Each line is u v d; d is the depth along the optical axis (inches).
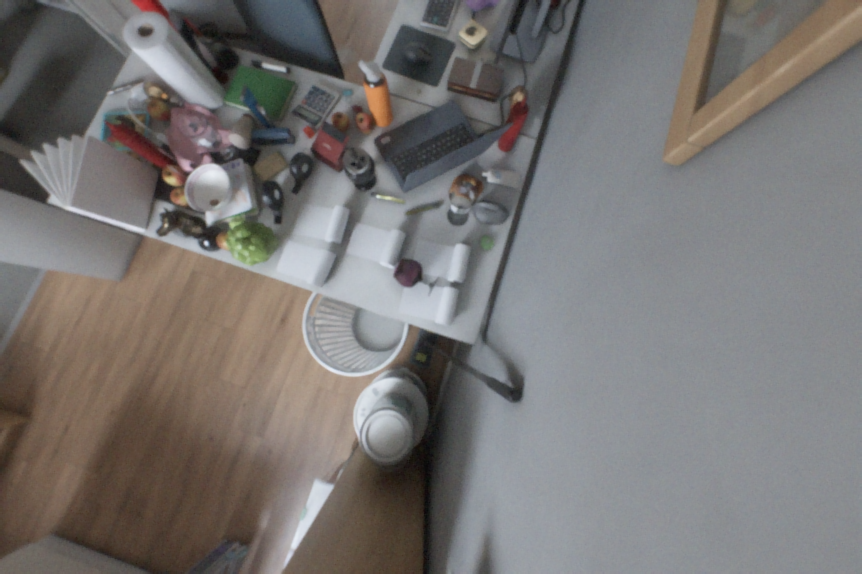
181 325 64.21
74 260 56.24
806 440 5.15
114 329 63.96
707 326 7.68
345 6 76.79
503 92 40.79
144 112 39.34
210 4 44.27
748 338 6.61
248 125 37.95
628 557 7.77
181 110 39.67
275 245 35.46
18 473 59.53
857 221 5.43
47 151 30.52
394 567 25.06
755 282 6.86
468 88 39.41
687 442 7.21
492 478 18.89
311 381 62.69
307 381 62.68
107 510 58.67
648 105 14.61
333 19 76.17
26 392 61.87
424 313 36.13
